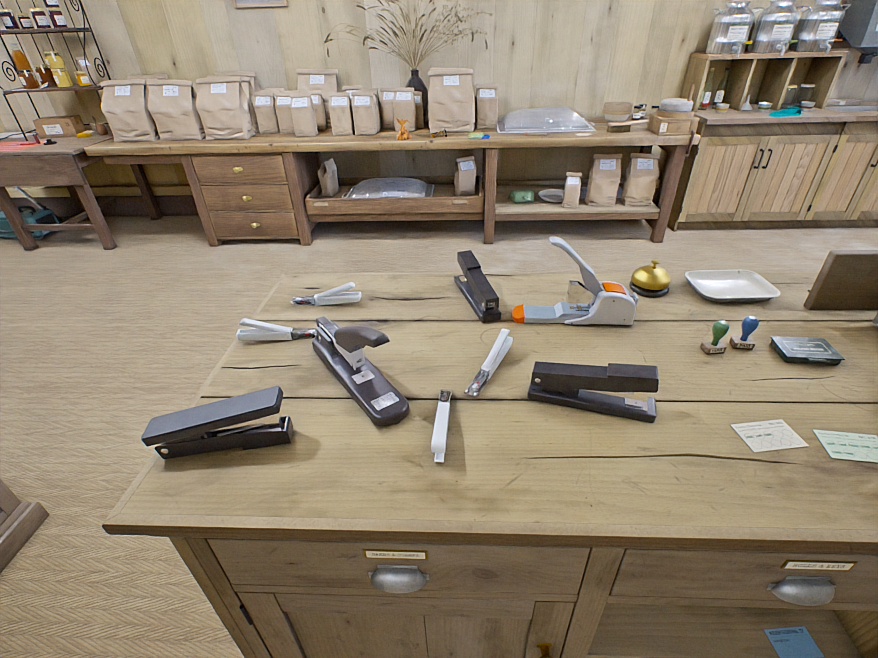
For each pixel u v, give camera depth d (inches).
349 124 131.48
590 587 27.16
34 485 70.18
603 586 27.03
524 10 131.64
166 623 53.34
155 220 166.61
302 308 40.74
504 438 27.50
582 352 34.30
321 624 32.25
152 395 86.75
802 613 37.17
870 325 36.19
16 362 96.68
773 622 36.68
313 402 30.58
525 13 132.03
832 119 123.07
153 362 95.36
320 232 152.60
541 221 155.37
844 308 37.97
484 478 25.14
